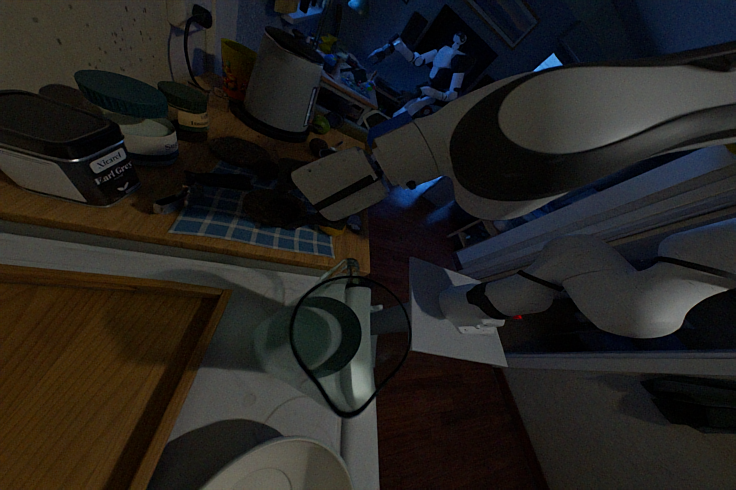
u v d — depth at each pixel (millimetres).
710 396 758
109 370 203
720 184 997
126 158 263
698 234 306
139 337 226
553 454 1145
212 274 304
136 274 263
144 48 400
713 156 1044
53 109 211
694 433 852
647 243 1353
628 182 1268
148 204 302
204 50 580
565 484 1076
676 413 845
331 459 208
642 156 110
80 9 283
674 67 105
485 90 203
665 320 309
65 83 301
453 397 1235
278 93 464
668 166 1156
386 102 3260
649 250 1486
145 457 170
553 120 107
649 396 965
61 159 204
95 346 208
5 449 158
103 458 174
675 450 872
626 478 942
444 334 554
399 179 245
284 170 280
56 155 199
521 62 2883
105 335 215
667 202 1112
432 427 1078
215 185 366
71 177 224
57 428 173
